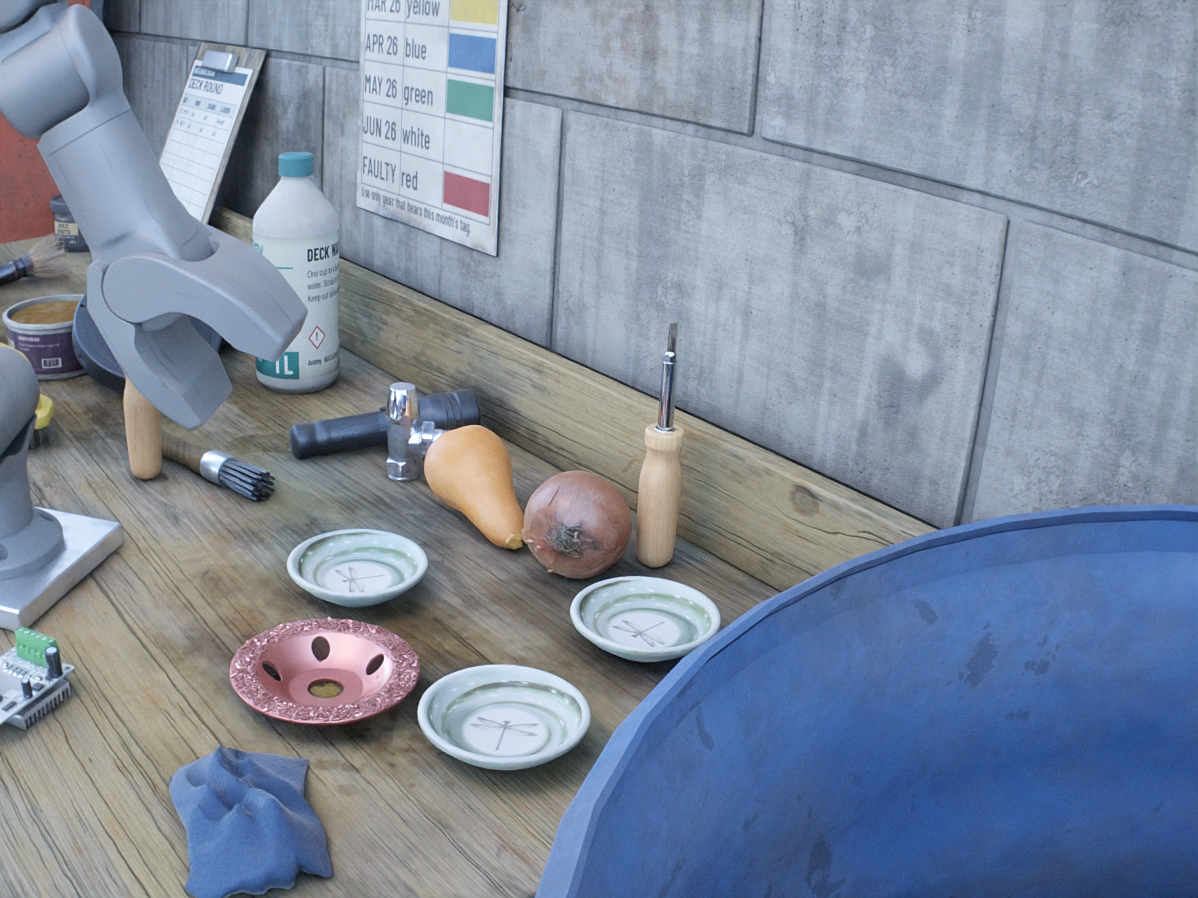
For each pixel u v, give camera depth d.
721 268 0.934
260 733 0.680
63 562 0.807
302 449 1.030
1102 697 0.529
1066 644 0.513
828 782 0.474
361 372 1.254
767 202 0.883
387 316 1.233
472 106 1.137
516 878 0.585
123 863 0.563
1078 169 0.680
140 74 1.848
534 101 1.077
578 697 0.699
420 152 1.222
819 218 0.848
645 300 1.010
